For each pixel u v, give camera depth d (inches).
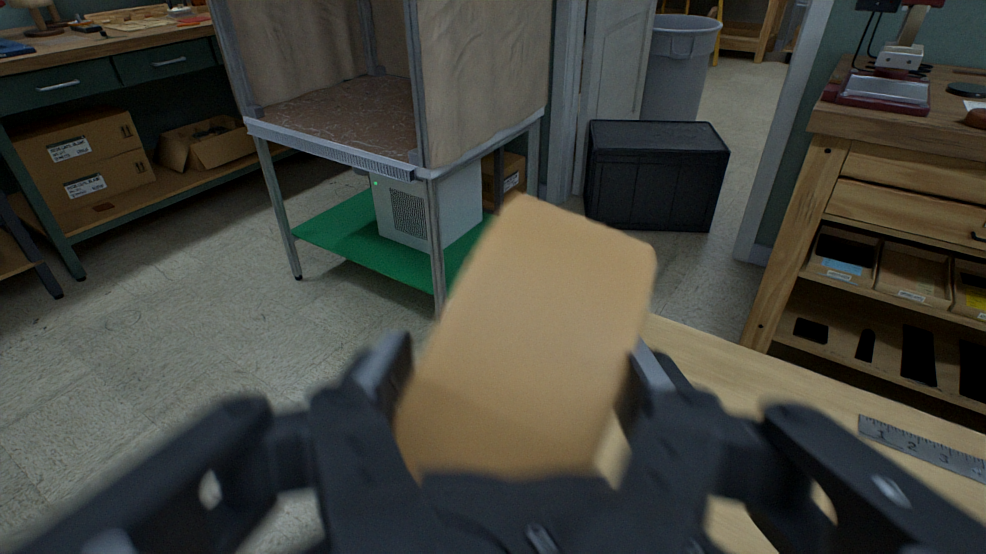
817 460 3.45
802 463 3.60
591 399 5.10
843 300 74.57
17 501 56.83
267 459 4.10
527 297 5.49
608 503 2.58
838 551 3.29
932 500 3.03
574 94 98.89
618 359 5.26
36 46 79.05
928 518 2.89
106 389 69.83
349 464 3.07
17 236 78.48
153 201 95.24
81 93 80.90
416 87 53.21
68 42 81.13
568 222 6.62
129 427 64.72
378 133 66.97
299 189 117.89
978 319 54.96
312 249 97.47
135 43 83.78
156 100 113.94
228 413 4.06
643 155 92.64
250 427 3.95
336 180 121.50
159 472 3.33
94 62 81.01
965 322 55.36
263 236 101.44
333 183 120.22
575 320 5.42
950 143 47.60
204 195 115.94
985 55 63.20
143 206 94.09
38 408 67.31
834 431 3.76
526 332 5.31
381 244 81.91
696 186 95.23
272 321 80.83
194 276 90.79
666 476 2.95
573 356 5.24
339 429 3.45
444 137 57.08
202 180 101.56
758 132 143.53
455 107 56.48
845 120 51.26
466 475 3.41
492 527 2.89
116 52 82.06
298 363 73.41
